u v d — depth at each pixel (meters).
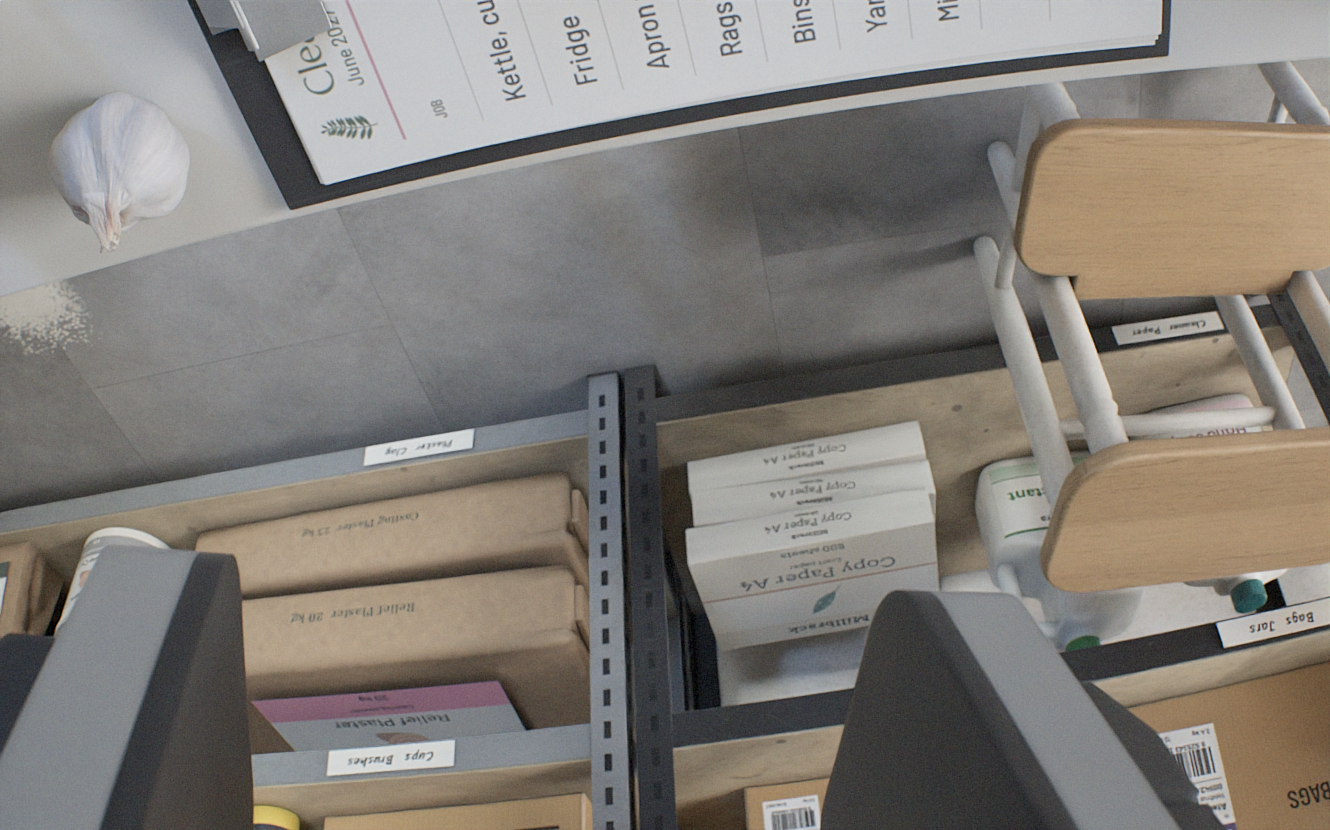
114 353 1.488
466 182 1.322
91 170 0.352
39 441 1.613
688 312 1.493
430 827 1.298
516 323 1.493
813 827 1.255
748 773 1.273
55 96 0.372
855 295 1.481
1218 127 1.005
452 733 1.565
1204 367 1.456
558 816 1.275
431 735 1.569
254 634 1.474
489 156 0.406
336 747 1.594
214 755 0.054
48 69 0.363
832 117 1.275
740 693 1.745
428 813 1.310
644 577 1.354
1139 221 1.086
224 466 1.676
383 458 1.543
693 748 1.218
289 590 1.542
